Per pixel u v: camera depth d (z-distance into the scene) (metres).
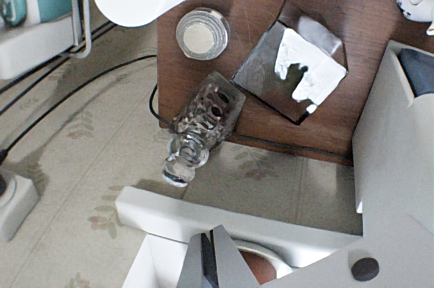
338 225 0.390
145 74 0.621
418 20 0.283
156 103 0.548
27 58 0.335
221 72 0.406
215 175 0.435
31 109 0.495
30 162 0.402
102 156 0.434
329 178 0.454
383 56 0.349
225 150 0.476
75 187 0.383
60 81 0.573
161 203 0.337
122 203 0.331
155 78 0.613
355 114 0.406
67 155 0.425
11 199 0.309
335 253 0.077
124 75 0.611
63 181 0.387
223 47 0.369
